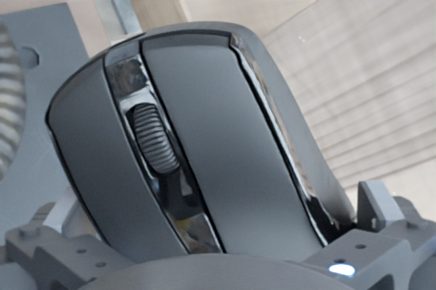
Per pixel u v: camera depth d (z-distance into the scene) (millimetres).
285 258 211
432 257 186
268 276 105
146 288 103
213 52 193
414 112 382
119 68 199
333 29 406
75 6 455
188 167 202
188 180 202
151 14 494
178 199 204
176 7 473
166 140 200
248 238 207
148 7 494
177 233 211
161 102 199
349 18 397
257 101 211
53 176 413
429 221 194
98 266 161
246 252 209
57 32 439
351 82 407
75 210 211
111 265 160
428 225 191
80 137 208
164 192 205
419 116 381
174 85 196
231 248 208
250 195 202
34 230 190
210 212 204
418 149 387
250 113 196
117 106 203
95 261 162
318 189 216
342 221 228
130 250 218
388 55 385
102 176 209
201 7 475
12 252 187
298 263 153
